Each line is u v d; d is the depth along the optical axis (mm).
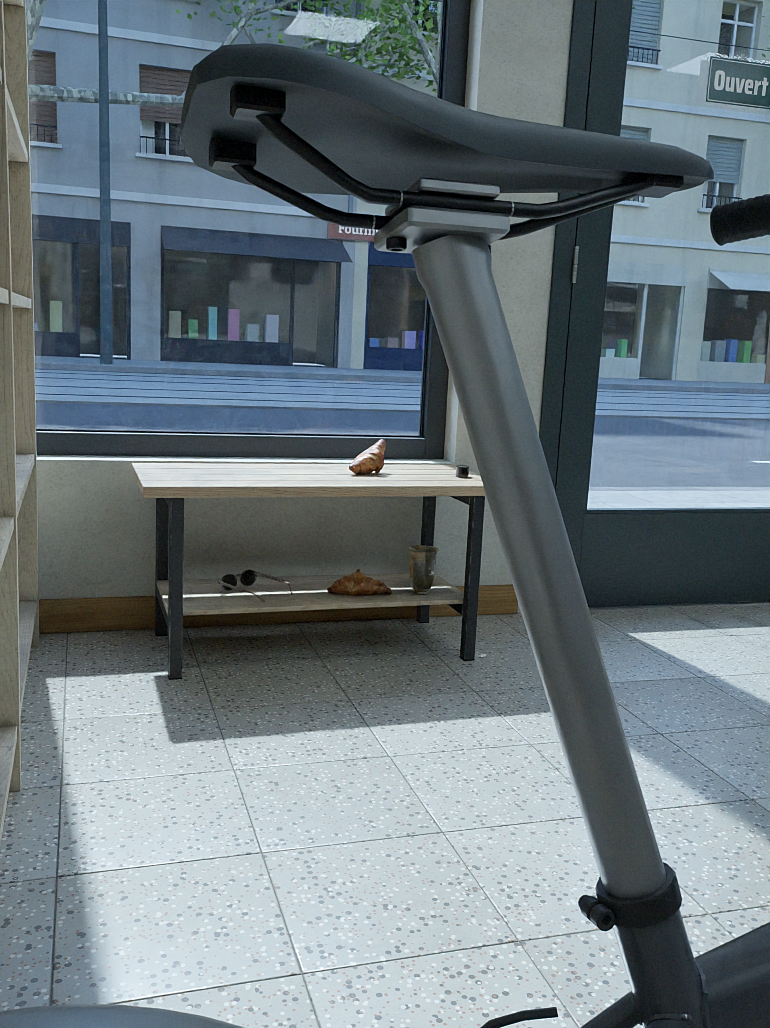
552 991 1249
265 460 2672
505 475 483
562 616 491
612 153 486
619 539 3015
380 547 2789
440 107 433
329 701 2179
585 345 2861
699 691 2360
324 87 391
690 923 1411
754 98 2867
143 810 1654
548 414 2854
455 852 1568
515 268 2754
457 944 1333
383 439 2572
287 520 2694
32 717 2015
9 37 2182
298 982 1241
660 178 504
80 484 2515
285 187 484
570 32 2677
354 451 2809
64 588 2551
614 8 2701
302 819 1649
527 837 1626
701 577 3129
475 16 2643
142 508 2572
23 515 2373
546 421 2856
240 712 2090
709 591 3148
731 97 2845
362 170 501
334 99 409
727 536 3130
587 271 2820
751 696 2346
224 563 2664
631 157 489
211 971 1254
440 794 1762
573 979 1275
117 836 1568
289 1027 1162
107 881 1443
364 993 1227
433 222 451
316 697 2196
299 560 2725
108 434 2601
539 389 2844
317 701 2173
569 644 493
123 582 2593
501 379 476
